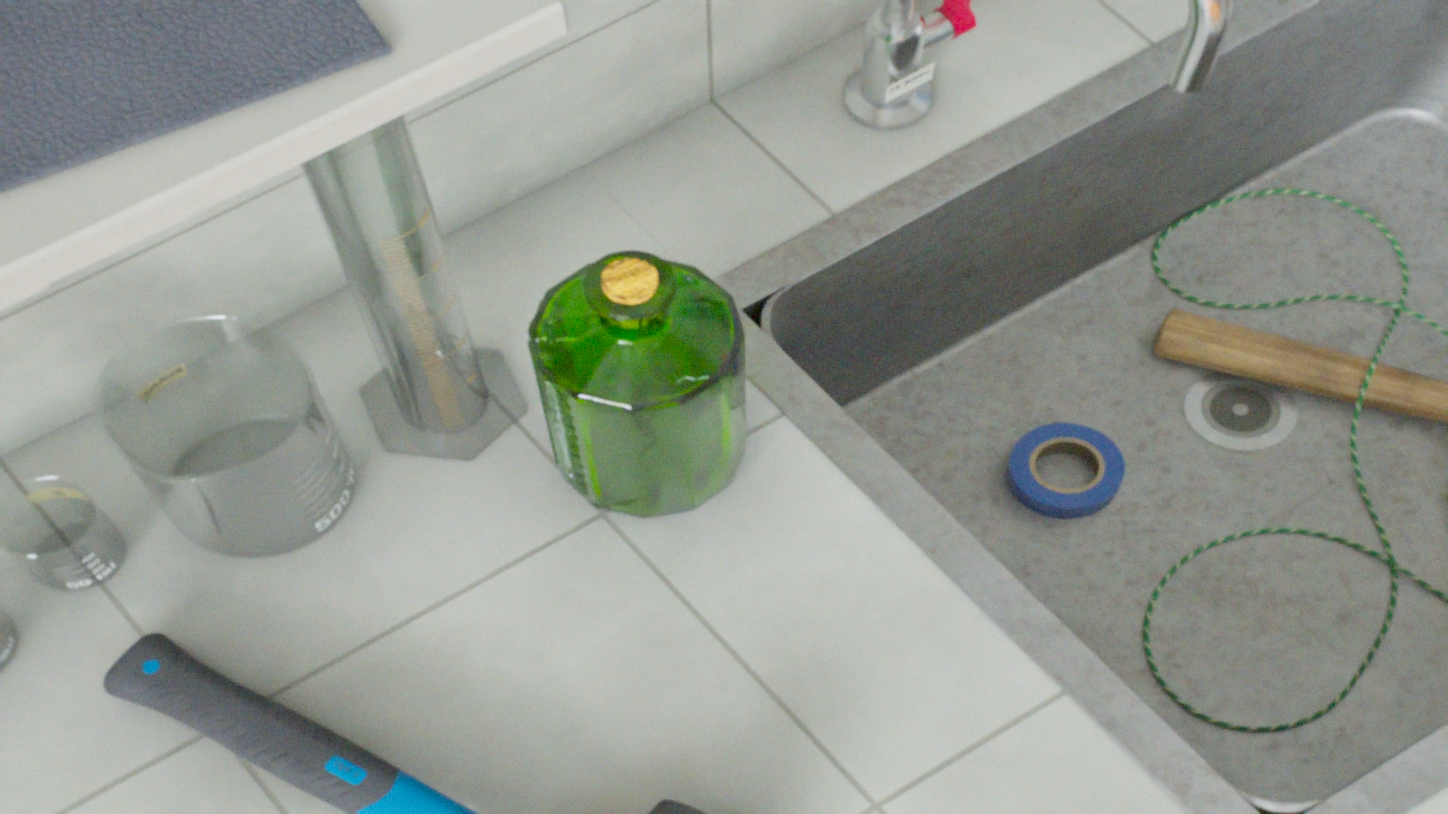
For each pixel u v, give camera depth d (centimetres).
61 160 63.5
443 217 111.6
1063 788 98.7
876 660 101.7
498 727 100.6
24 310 98.2
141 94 64.6
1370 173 139.2
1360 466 129.4
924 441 130.8
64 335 101.7
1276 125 132.9
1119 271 136.2
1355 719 122.1
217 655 102.6
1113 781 98.8
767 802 98.6
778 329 115.0
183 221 99.1
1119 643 124.4
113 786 99.7
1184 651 124.1
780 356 109.4
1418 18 130.7
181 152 64.0
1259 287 135.4
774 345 109.7
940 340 131.9
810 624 102.7
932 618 102.7
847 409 131.8
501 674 101.8
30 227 62.8
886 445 130.7
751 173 114.9
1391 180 138.9
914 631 102.4
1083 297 135.3
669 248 112.8
